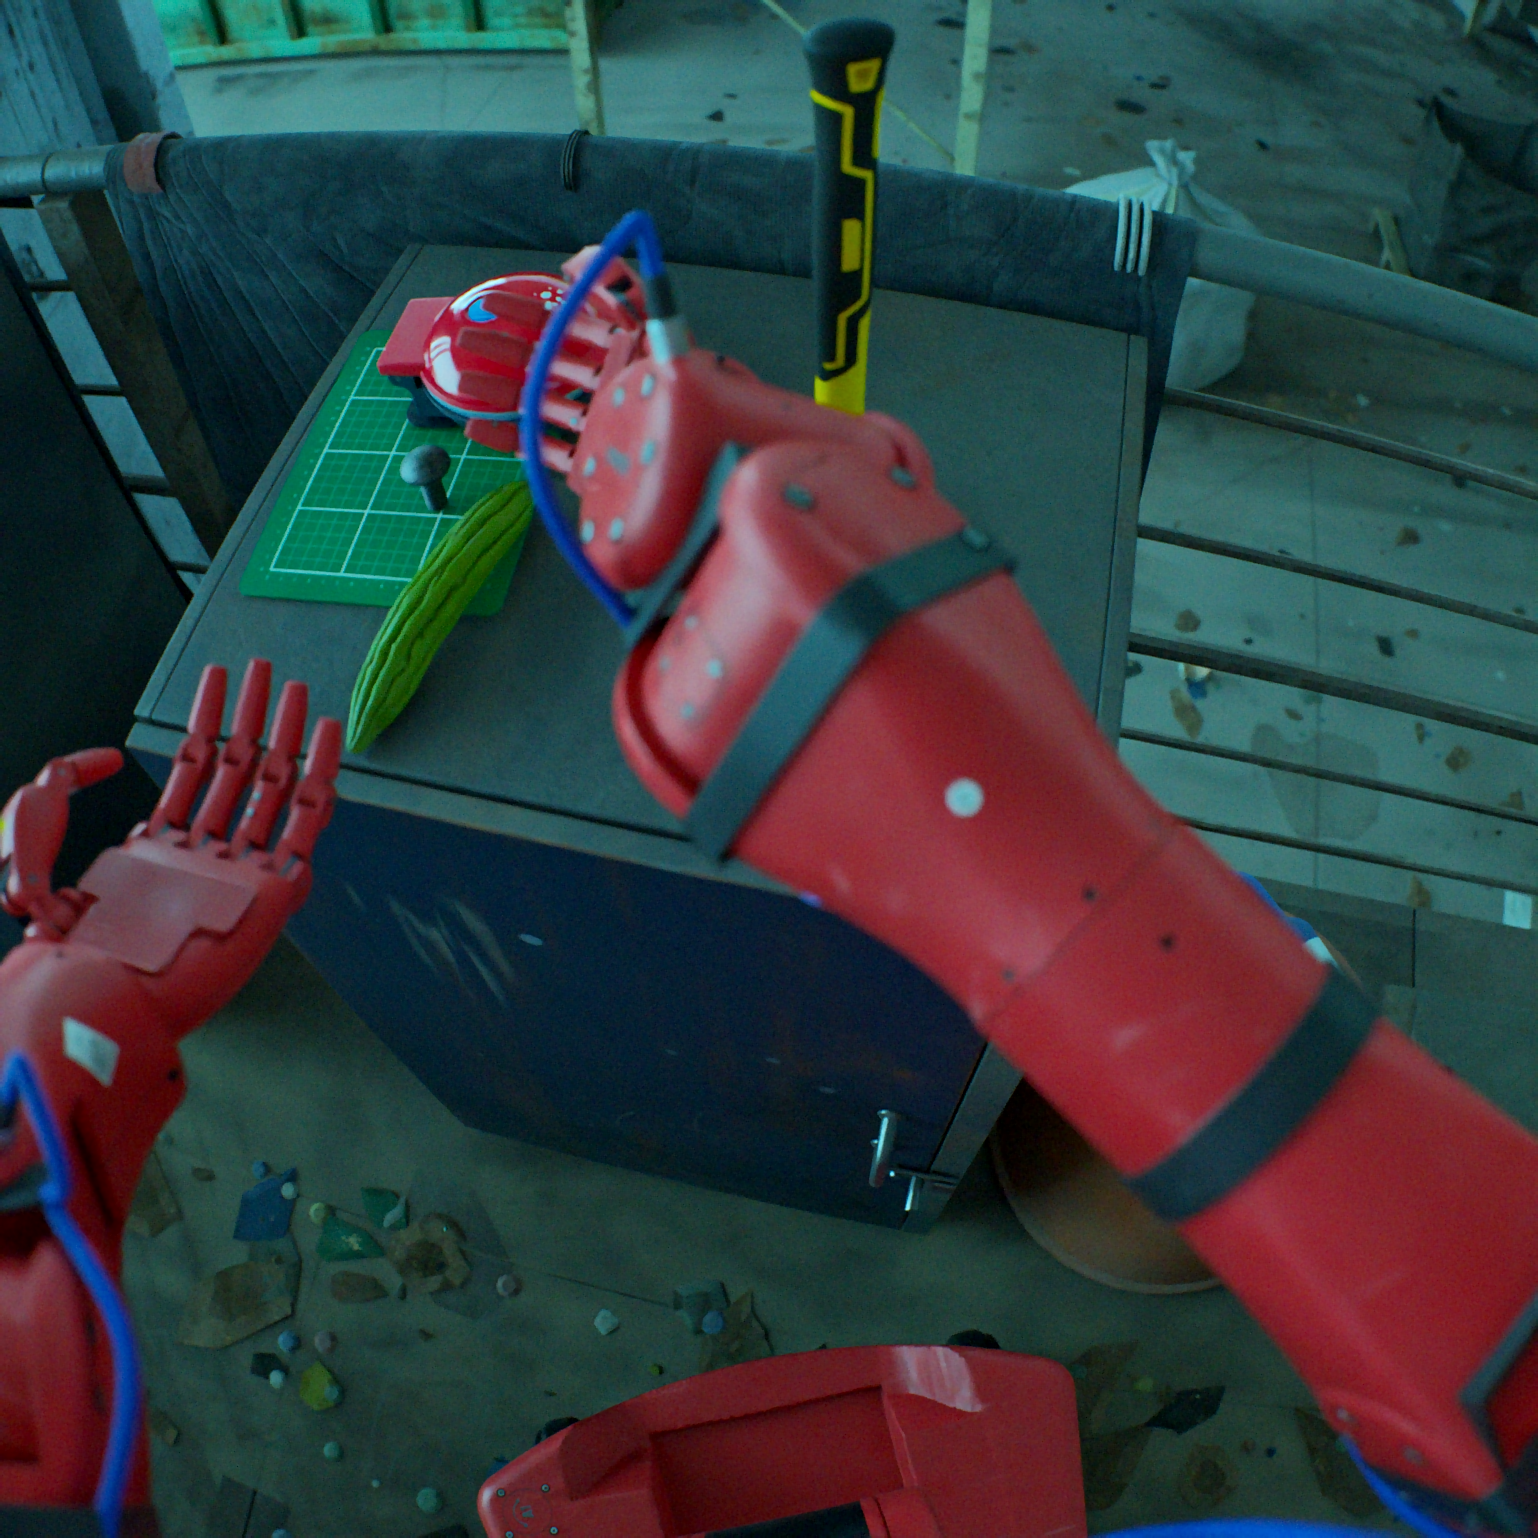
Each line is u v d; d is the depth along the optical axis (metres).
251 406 1.148
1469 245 5.139
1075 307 0.856
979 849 0.316
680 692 0.354
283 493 0.767
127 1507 0.251
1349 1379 0.284
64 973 0.352
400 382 0.758
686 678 0.352
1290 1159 0.289
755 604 0.327
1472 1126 0.289
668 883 0.659
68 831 1.295
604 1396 1.353
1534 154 4.942
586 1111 1.196
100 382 1.618
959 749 0.312
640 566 0.376
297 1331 1.379
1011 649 0.330
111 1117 0.346
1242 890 0.322
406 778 0.672
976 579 0.338
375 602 0.721
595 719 0.683
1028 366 0.816
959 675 0.313
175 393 1.190
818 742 0.325
